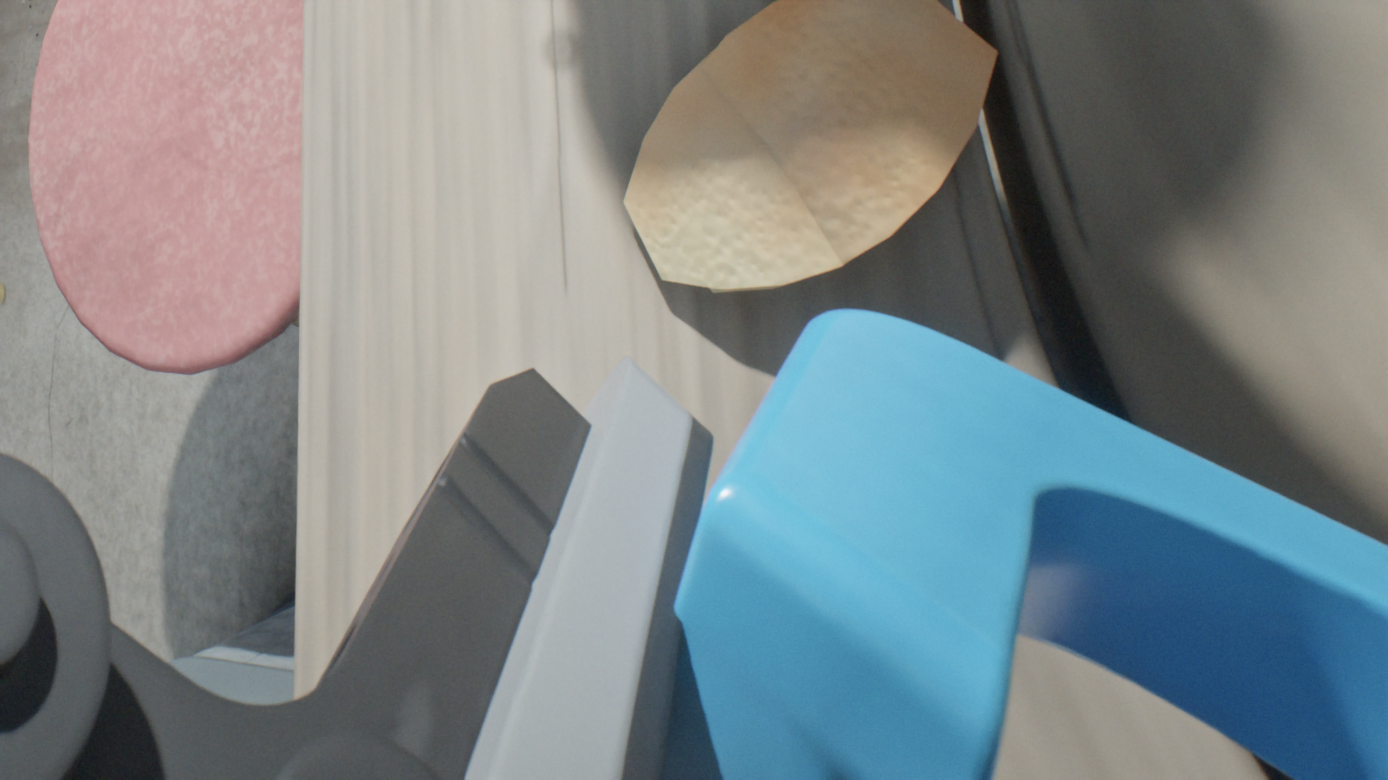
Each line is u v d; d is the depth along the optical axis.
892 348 0.060
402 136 0.230
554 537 0.054
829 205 0.163
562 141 0.208
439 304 0.216
